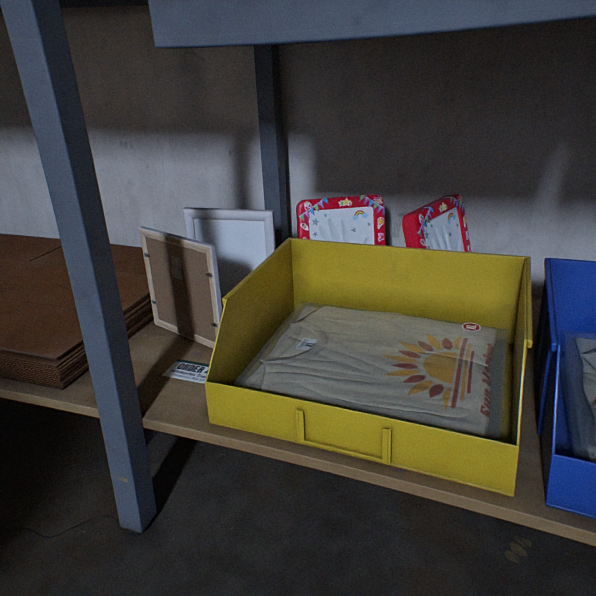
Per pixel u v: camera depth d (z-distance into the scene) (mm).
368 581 847
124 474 893
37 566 912
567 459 668
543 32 1108
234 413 846
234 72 1367
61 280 1288
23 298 1206
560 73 1122
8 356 1008
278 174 1328
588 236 1212
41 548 942
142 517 929
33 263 1397
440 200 1132
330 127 1328
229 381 922
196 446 1136
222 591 846
